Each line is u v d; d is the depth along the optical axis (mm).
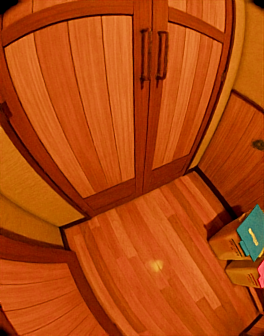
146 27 208
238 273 528
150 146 676
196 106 597
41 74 212
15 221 416
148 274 760
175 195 1165
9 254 238
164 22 197
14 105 219
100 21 158
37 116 298
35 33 101
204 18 175
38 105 275
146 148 674
